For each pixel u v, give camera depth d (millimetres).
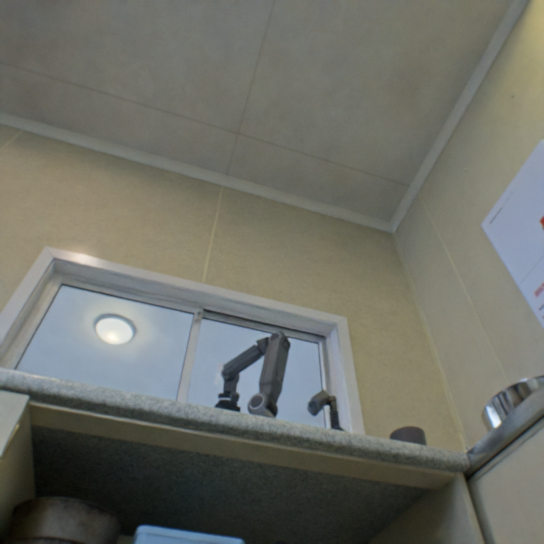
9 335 1626
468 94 2539
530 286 1491
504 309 1877
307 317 2183
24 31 2355
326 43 2395
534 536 816
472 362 1995
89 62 2455
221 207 2688
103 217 2282
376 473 991
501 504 909
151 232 2312
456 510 972
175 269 2161
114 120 2661
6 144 2485
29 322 1755
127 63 2459
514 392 1231
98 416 853
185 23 2334
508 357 1789
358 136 2722
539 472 841
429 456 977
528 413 875
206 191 2769
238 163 2836
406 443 988
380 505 1136
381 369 2090
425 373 2162
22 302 1726
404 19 2319
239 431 899
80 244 2087
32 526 790
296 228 2774
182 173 2826
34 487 1034
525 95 2072
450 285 2306
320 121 2664
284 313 2166
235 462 997
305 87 2540
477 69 2464
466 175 2403
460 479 993
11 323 1643
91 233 2166
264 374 1316
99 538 822
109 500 1121
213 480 1051
